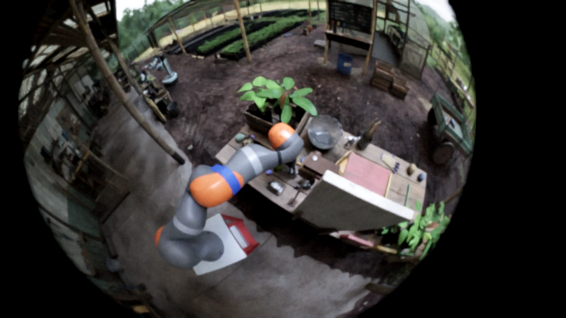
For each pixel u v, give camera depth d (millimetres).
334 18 2252
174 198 1605
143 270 699
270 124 982
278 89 887
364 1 4240
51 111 992
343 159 828
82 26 408
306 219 621
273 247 1030
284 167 912
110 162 2272
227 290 662
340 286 402
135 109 1215
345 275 500
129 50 12444
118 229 1142
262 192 822
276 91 812
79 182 1174
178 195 1636
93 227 842
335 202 247
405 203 388
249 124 1195
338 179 211
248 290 655
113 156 2397
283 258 911
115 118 3718
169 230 389
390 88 2041
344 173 291
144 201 1579
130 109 1157
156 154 2231
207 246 538
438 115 703
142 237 1131
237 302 517
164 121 2780
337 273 568
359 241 351
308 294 469
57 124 1186
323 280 564
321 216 397
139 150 2381
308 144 990
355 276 420
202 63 4706
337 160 838
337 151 885
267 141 1091
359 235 437
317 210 374
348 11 1915
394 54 3125
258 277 781
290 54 3853
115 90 967
